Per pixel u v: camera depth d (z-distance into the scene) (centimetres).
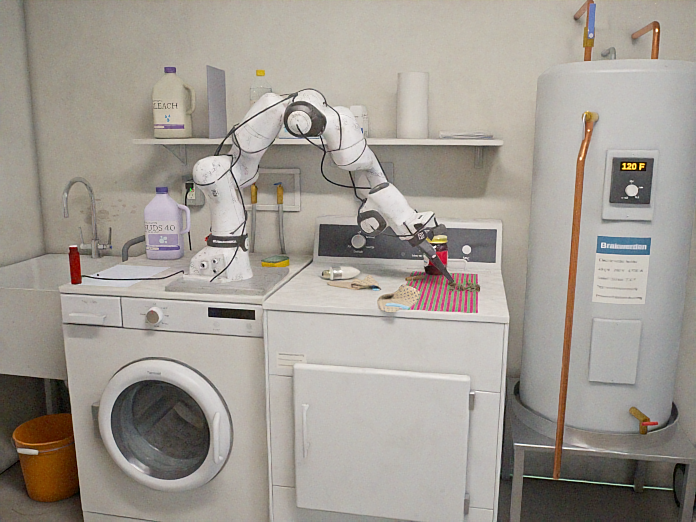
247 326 186.8
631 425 192.8
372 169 195.4
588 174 182.0
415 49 233.7
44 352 223.7
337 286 197.0
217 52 248.8
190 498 204.4
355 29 236.5
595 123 178.5
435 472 176.0
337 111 180.6
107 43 257.2
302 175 252.1
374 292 190.5
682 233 184.7
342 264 230.0
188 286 190.6
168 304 191.0
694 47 215.0
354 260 231.8
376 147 244.0
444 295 186.5
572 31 221.8
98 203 272.7
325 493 184.4
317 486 184.4
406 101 220.4
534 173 202.8
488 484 177.3
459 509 176.9
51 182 275.3
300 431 181.9
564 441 197.6
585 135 175.4
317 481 184.1
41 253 280.4
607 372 189.1
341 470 181.8
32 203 273.2
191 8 247.3
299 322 178.7
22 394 271.3
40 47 263.5
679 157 177.7
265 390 185.4
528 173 234.7
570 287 180.5
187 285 191.8
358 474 181.0
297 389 179.3
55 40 261.5
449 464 174.7
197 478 196.6
